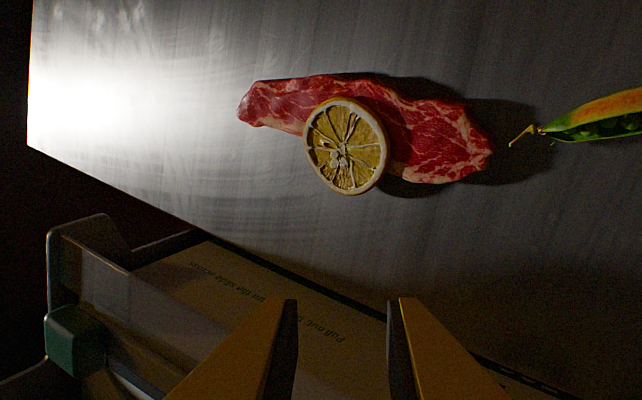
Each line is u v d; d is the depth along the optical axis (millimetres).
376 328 304
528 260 258
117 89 382
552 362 261
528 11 235
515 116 248
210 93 338
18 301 2379
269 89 305
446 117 255
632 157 224
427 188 278
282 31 303
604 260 239
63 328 256
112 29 373
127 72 373
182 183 366
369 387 256
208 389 68
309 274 327
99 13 377
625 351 241
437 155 261
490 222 265
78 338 252
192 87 345
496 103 251
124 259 325
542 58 236
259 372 73
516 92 245
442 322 289
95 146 407
